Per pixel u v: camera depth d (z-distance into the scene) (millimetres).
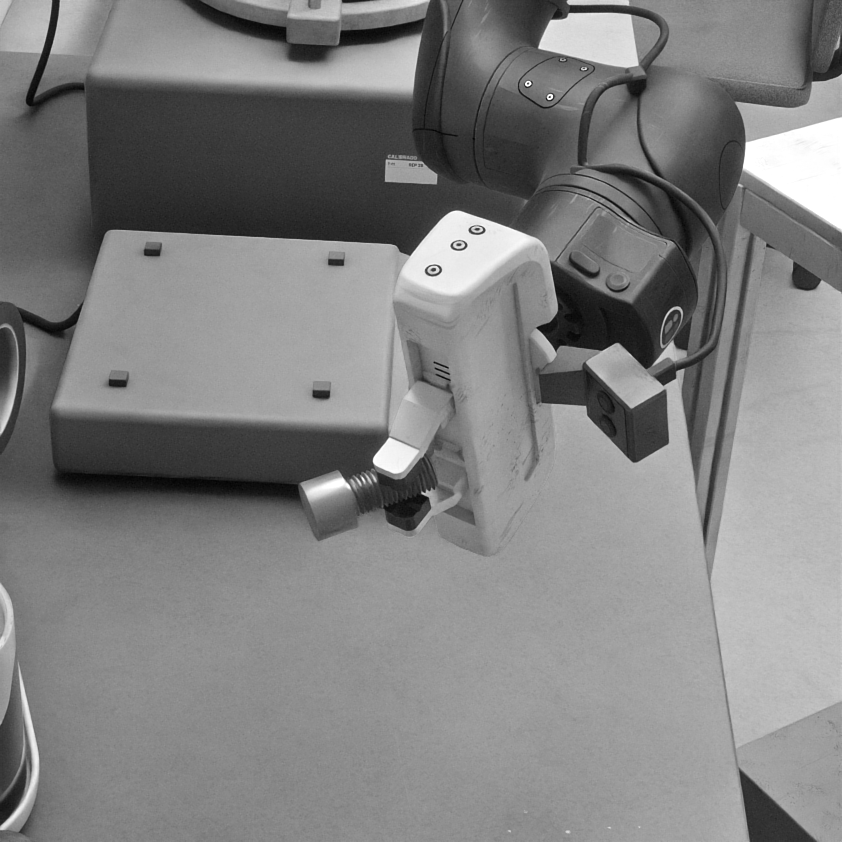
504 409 1024
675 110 1087
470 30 1157
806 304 3384
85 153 1766
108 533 1326
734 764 1174
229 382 1367
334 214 1578
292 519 1347
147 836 1107
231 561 1308
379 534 1338
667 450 1434
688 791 1154
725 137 1096
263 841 1107
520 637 1259
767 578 2772
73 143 1781
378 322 1439
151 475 1360
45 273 1595
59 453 1351
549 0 1180
